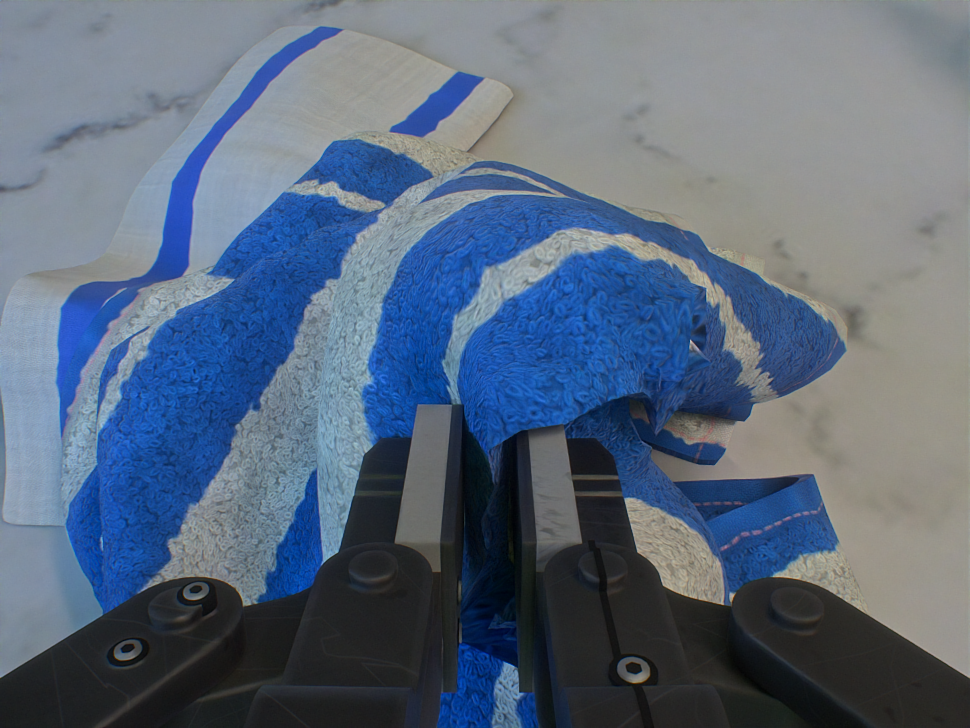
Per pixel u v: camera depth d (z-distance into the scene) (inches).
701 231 11.68
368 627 3.33
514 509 5.12
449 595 4.01
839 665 3.18
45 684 3.06
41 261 11.84
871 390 10.37
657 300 4.92
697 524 5.92
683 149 12.44
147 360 7.61
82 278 10.36
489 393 4.68
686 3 14.03
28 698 3.00
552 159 12.43
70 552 9.72
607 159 12.39
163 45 13.99
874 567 9.30
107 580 7.25
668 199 11.98
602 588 3.52
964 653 8.82
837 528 9.53
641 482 5.87
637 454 5.64
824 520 8.55
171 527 7.43
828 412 10.25
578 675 3.12
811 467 9.91
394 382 5.47
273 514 7.97
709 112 12.79
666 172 12.23
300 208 8.83
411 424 5.50
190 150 11.92
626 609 3.44
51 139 13.01
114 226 12.10
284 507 8.01
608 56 13.47
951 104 12.69
